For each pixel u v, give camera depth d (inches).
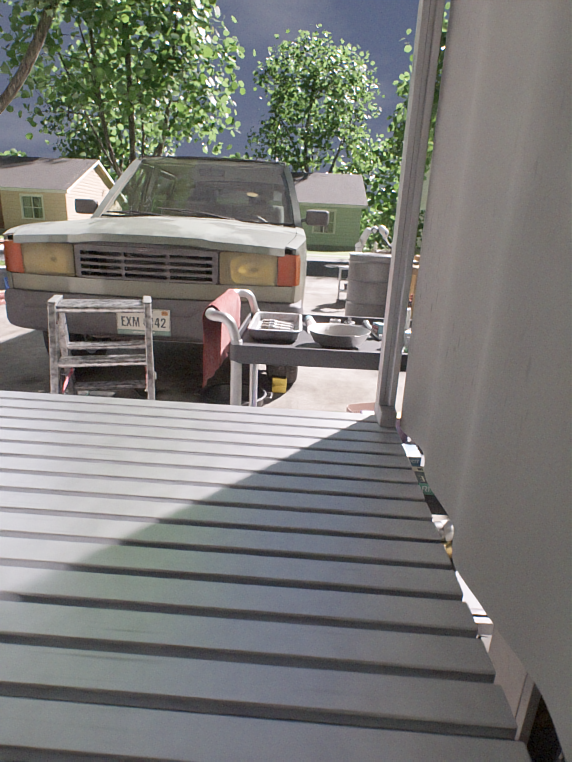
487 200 18.56
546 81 13.13
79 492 21.67
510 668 40.74
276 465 24.95
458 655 14.15
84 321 108.13
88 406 31.55
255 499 21.73
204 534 19.10
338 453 26.65
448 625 15.22
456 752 11.48
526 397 13.87
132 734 11.52
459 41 23.50
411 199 27.77
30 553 17.52
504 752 11.53
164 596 15.82
